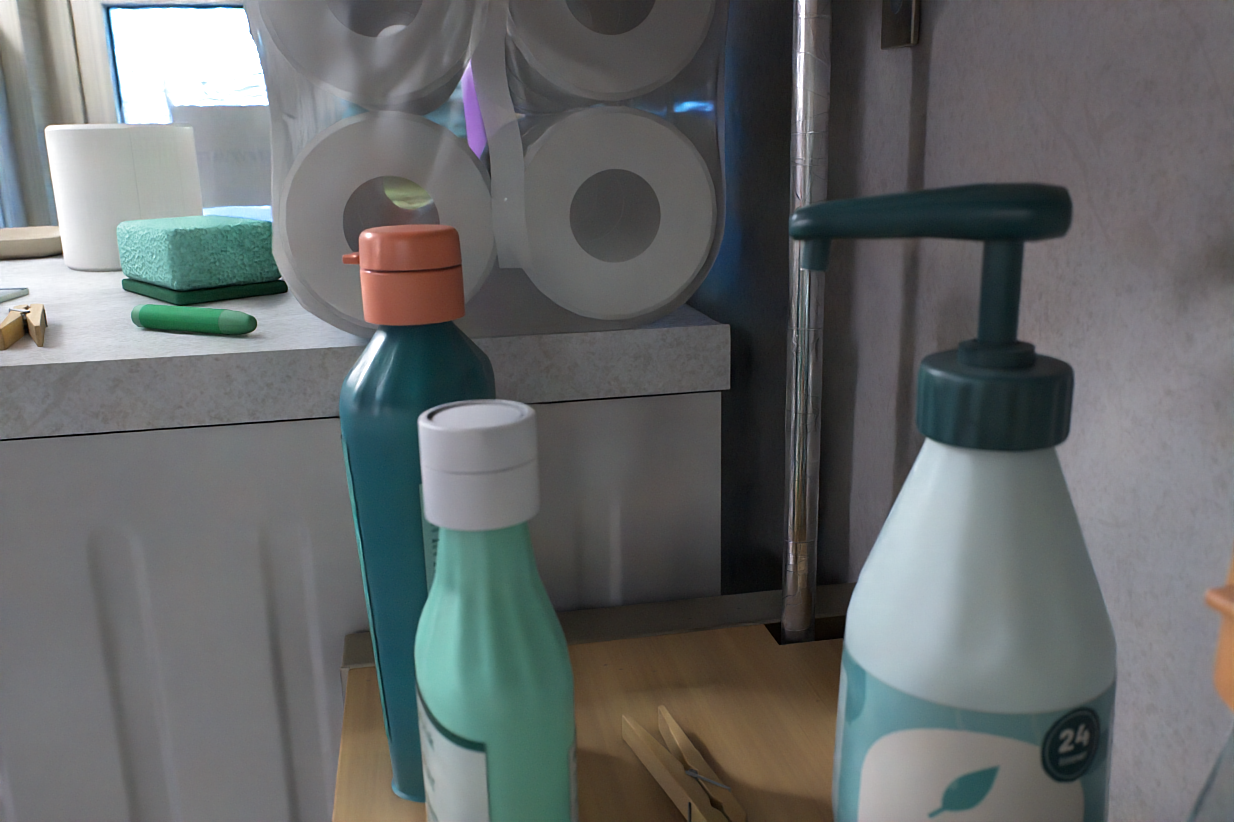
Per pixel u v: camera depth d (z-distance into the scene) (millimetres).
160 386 444
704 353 485
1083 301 337
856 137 498
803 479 450
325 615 484
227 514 464
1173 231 295
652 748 370
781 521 644
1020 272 240
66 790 482
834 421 549
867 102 483
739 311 698
